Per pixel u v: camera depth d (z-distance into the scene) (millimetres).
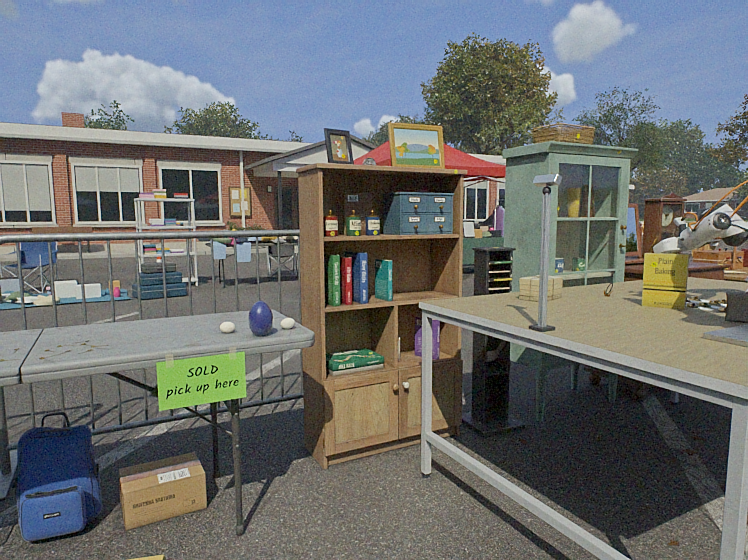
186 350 1663
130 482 1967
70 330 1945
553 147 2696
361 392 2396
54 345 1714
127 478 1994
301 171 2358
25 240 2254
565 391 3408
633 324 1715
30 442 1834
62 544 1828
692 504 2062
